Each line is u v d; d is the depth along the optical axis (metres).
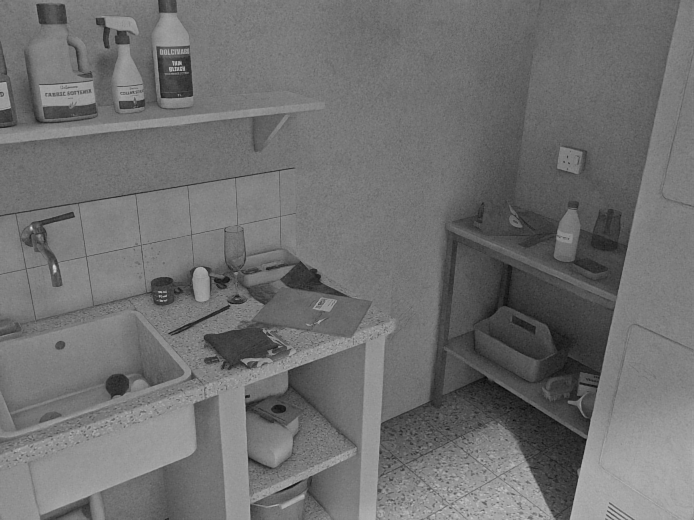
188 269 1.958
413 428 2.728
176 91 1.623
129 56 1.544
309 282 1.988
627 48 2.218
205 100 1.765
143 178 1.789
